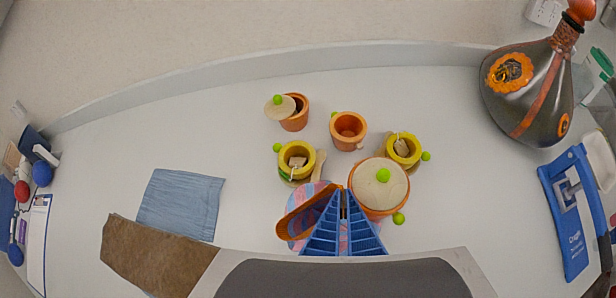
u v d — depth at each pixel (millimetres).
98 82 358
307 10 352
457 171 331
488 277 241
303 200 315
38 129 372
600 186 242
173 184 328
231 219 304
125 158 362
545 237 254
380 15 371
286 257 74
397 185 239
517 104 283
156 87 407
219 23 342
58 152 361
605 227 155
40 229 241
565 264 212
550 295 198
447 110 395
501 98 307
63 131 418
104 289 220
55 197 303
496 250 260
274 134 377
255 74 436
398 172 249
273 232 295
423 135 368
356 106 403
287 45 410
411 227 292
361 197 243
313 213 269
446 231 284
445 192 315
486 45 422
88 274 226
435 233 285
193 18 320
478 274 56
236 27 357
